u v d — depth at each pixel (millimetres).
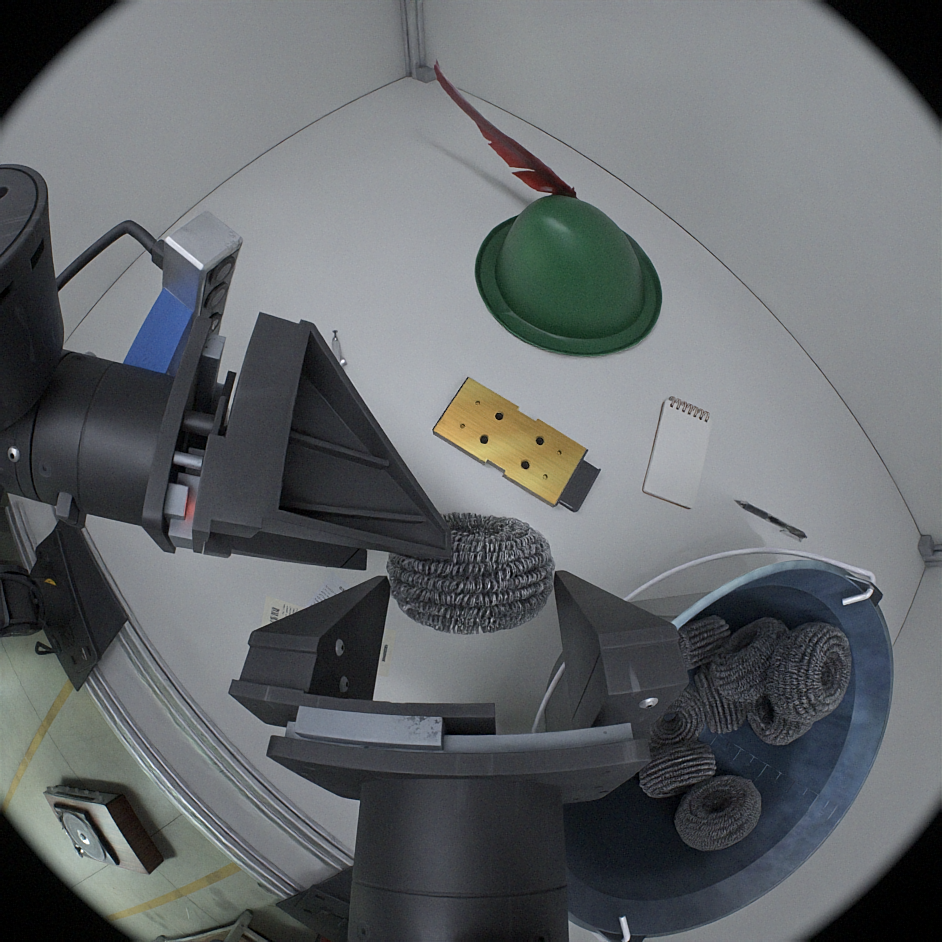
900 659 386
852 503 463
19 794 851
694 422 464
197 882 924
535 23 371
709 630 351
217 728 389
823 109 219
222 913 889
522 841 76
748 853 209
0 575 234
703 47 263
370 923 57
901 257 266
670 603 296
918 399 354
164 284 140
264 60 384
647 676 103
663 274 514
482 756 87
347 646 141
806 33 153
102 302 493
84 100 220
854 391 461
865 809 245
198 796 366
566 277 409
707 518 454
